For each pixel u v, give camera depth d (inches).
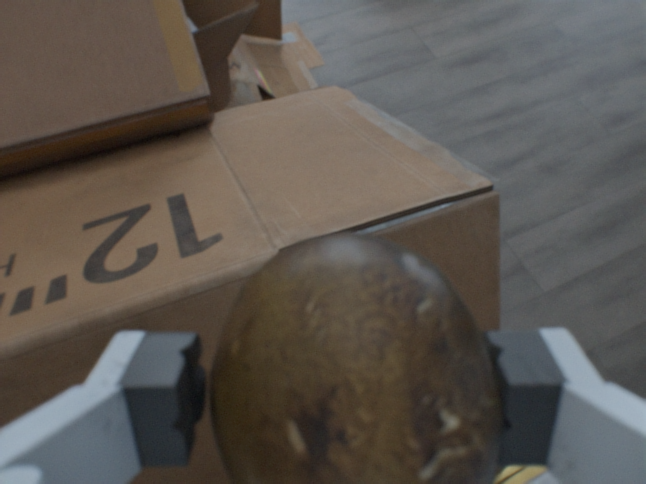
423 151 19.04
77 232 17.68
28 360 13.29
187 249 15.46
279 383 3.25
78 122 21.89
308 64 73.70
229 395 3.67
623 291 57.97
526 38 78.80
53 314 13.85
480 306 17.87
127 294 14.04
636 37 80.07
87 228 17.80
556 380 3.34
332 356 3.07
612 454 3.08
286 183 18.45
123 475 3.53
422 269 3.40
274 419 3.29
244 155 21.01
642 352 54.47
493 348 3.72
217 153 21.61
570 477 3.41
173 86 22.62
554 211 63.00
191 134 24.10
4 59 21.96
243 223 16.24
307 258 3.54
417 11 80.86
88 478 3.28
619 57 77.58
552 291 57.57
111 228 17.48
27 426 3.04
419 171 17.65
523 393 3.35
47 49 22.23
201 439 16.43
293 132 22.53
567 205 63.54
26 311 14.22
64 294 14.62
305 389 3.12
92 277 15.06
